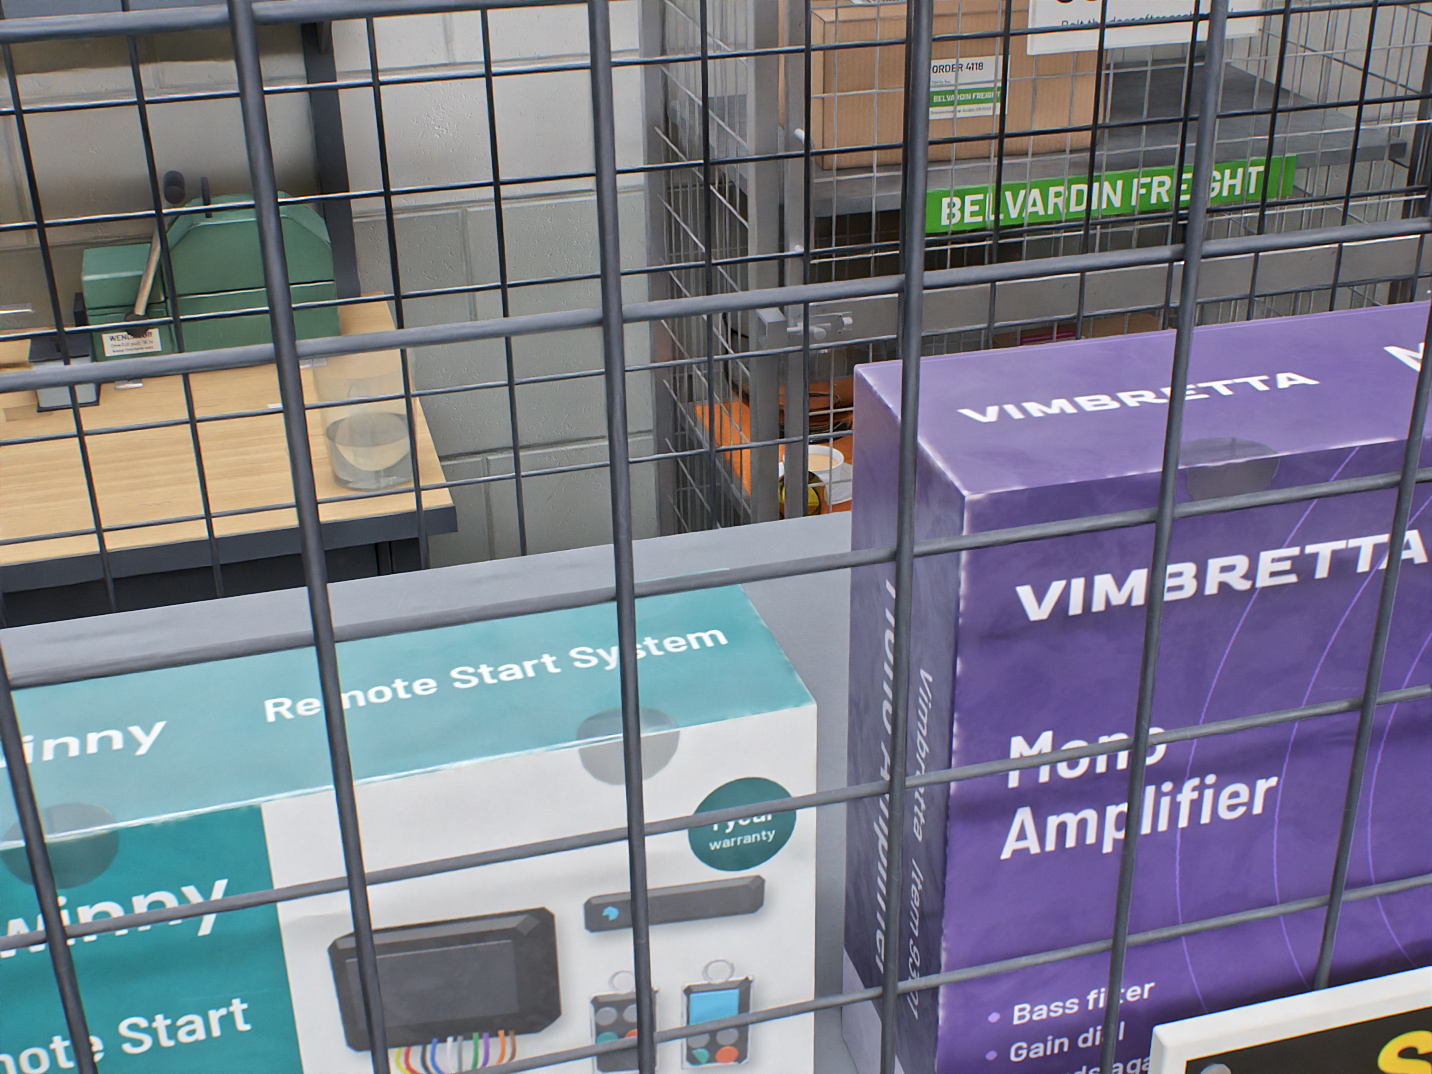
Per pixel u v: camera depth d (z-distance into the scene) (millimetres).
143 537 2037
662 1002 479
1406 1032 398
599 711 448
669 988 478
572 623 487
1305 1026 388
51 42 2472
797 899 477
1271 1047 388
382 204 2689
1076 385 486
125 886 417
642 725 443
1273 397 477
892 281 300
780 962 485
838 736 769
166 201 2327
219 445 2253
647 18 2623
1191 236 307
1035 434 458
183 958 430
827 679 809
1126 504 440
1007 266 304
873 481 496
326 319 2472
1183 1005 523
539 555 917
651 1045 355
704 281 2879
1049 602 447
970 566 437
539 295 2816
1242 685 475
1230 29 2217
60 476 2181
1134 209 2351
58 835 407
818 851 700
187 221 2412
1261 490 448
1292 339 512
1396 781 504
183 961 431
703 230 2841
